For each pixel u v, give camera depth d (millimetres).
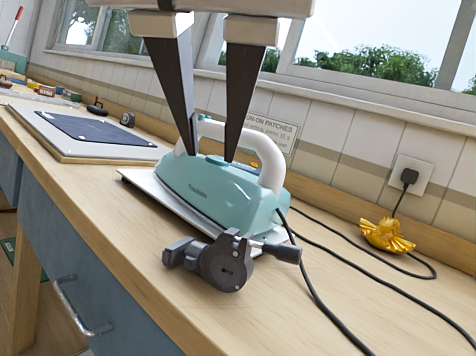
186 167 454
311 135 795
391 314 308
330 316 272
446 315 336
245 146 412
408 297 358
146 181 491
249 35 112
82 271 370
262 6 92
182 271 289
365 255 485
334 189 728
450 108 612
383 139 673
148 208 426
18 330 684
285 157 844
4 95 1089
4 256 1047
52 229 447
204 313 234
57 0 2266
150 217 397
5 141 702
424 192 609
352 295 331
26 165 559
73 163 522
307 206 735
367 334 260
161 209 438
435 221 591
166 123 1169
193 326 218
